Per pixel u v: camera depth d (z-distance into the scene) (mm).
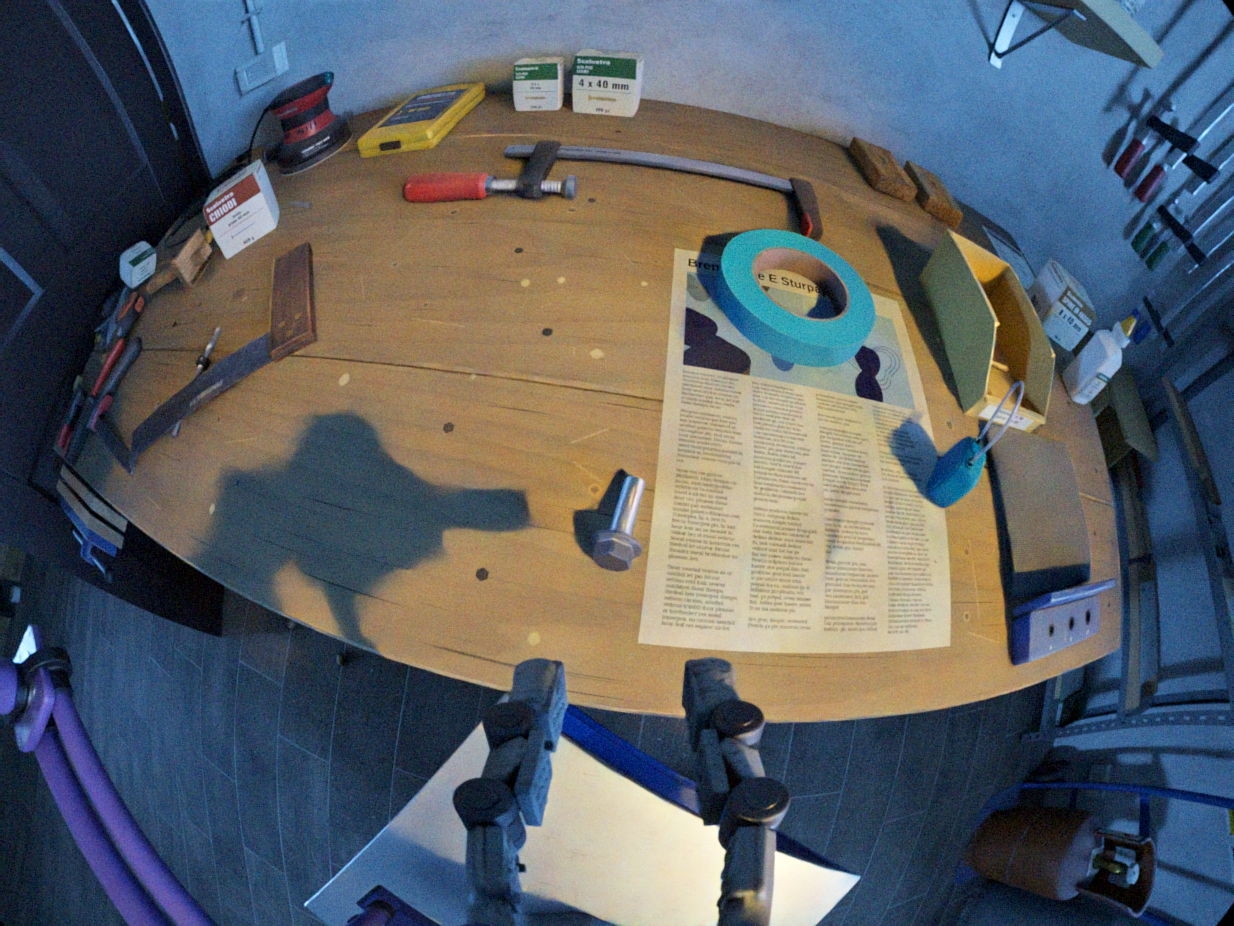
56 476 297
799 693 225
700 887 294
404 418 287
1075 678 716
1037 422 291
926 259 403
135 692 692
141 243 343
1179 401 374
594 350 315
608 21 424
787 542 262
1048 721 695
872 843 725
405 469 272
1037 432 314
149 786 521
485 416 290
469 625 236
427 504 264
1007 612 241
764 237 344
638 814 336
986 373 280
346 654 923
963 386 314
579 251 358
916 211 453
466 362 307
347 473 269
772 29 386
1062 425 323
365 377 300
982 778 757
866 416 303
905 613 244
